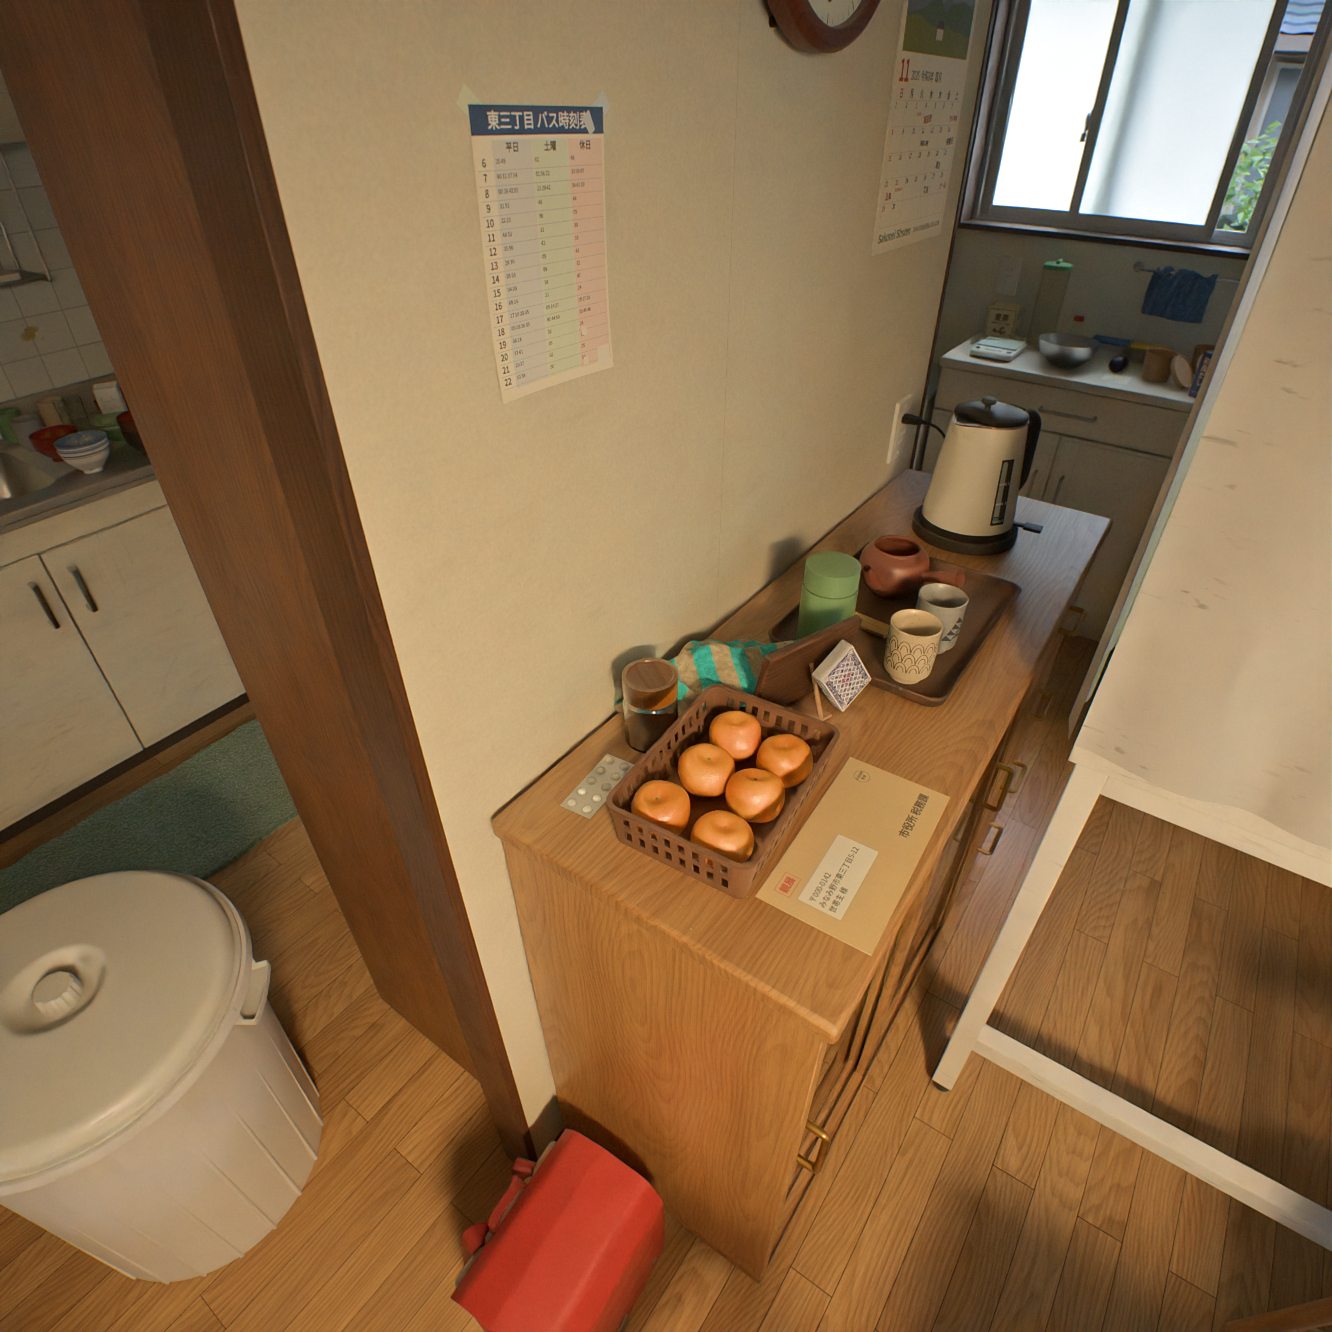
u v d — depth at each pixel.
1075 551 1.306
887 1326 1.158
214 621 2.141
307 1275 1.208
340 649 0.667
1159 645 0.791
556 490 0.740
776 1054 0.732
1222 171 2.215
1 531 1.634
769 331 0.963
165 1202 1.038
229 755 2.188
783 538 1.226
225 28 0.384
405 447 0.580
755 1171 0.913
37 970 1.037
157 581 1.972
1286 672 0.725
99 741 1.987
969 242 2.621
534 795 0.851
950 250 1.390
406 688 0.669
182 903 1.133
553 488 0.735
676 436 0.875
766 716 0.958
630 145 0.656
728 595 1.134
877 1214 1.285
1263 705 0.752
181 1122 0.997
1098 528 1.377
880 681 0.985
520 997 1.042
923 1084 1.462
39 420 2.068
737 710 0.914
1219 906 1.778
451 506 0.638
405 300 0.535
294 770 1.148
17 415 1.956
